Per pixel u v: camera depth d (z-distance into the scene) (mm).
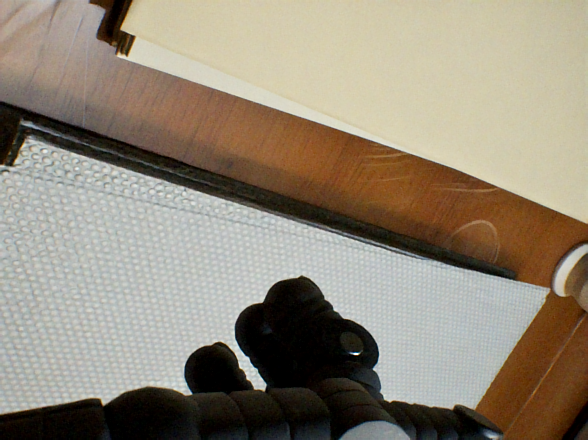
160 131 483
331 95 500
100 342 477
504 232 718
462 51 539
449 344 673
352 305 581
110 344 481
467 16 526
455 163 593
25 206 407
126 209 440
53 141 412
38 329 449
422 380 679
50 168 407
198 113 490
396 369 651
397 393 669
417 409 145
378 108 526
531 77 589
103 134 464
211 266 492
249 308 202
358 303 584
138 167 446
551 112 621
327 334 177
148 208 447
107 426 120
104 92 451
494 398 859
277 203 552
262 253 509
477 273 643
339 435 130
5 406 464
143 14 410
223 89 458
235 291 513
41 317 446
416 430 139
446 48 530
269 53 461
